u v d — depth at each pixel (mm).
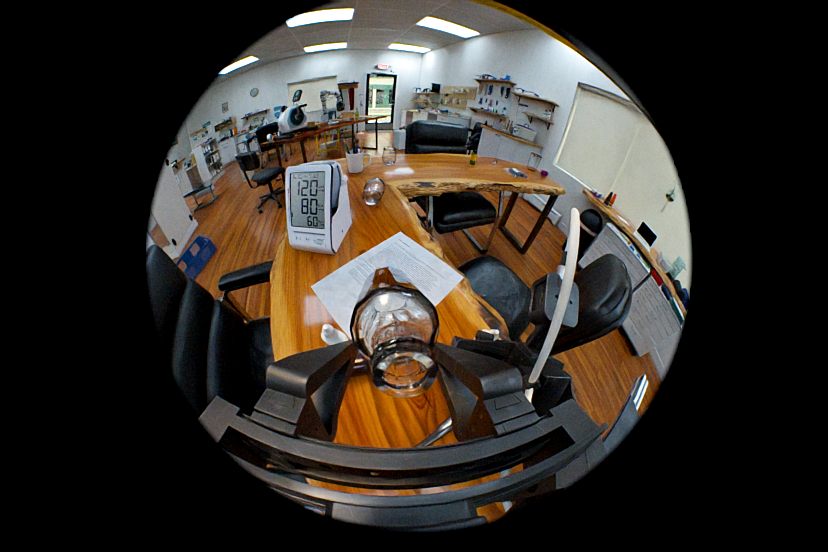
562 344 361
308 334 302
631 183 1058
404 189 738
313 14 784
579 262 1593
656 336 652
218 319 345
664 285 719
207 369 226
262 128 2223
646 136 632
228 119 2565
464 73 2749
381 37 2318
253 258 1303
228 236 1444
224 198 2031
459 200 1205
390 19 1441
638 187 984
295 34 1231
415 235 524
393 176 789
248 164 1255
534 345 144
